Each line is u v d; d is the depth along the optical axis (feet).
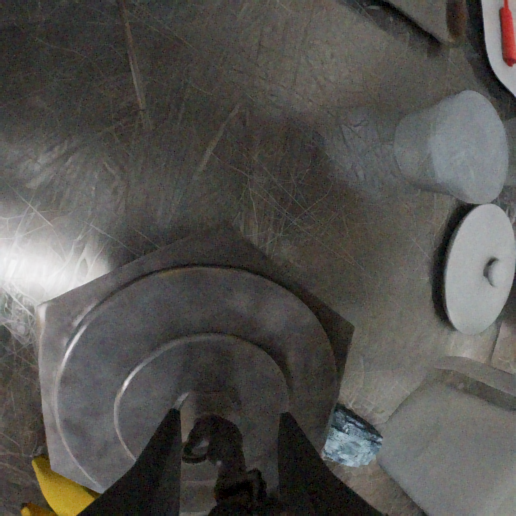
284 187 0.697
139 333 0.341
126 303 0.327
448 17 0.792
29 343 0.556
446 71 0.825
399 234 0.818
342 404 0.831
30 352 0.558
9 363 0.543
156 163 0.605
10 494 0.550
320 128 0.708
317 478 0.212
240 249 0.382
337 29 0.691
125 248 0.605
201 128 0.624
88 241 0.580
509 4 0.931
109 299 0.322
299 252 0.728
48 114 0.519
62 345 0.326
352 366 0.822
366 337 0.824
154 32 0.562
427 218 0.848
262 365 0.386
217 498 0.248
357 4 0.701
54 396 0.309
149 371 0.342
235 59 0.625
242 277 0.365
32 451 0.570
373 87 0.742
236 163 0.657
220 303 0.365
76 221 0.567
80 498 0.453
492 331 1.047
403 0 0.736
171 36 0.575
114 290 0.338
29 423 0.565
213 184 0.647
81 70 0.527
